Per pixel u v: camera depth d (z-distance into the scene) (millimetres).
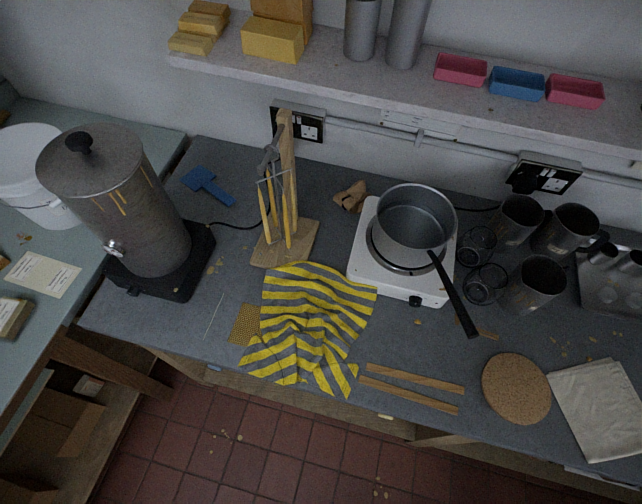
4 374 760
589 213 880
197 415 1548
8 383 751
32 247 913
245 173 1064
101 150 581
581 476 1318
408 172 1052
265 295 870
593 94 664
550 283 830
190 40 680
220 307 853
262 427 1536
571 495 1459
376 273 837
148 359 1463
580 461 722
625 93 678
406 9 596
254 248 937
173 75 969
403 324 851
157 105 1081
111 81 1046
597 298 901
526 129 621
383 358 809
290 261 902
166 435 1506
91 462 1278
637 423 758
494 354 823
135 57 951
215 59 680
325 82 658
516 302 824
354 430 1544
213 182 1042
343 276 866
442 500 1431
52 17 912
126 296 858
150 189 636
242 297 868
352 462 1484
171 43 675
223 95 984
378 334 836
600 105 657
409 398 765
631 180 868
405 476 1467
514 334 849
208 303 857
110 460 1453
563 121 631
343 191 1008
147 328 821
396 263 826
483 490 1454
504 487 1462
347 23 647
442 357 815
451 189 1066
